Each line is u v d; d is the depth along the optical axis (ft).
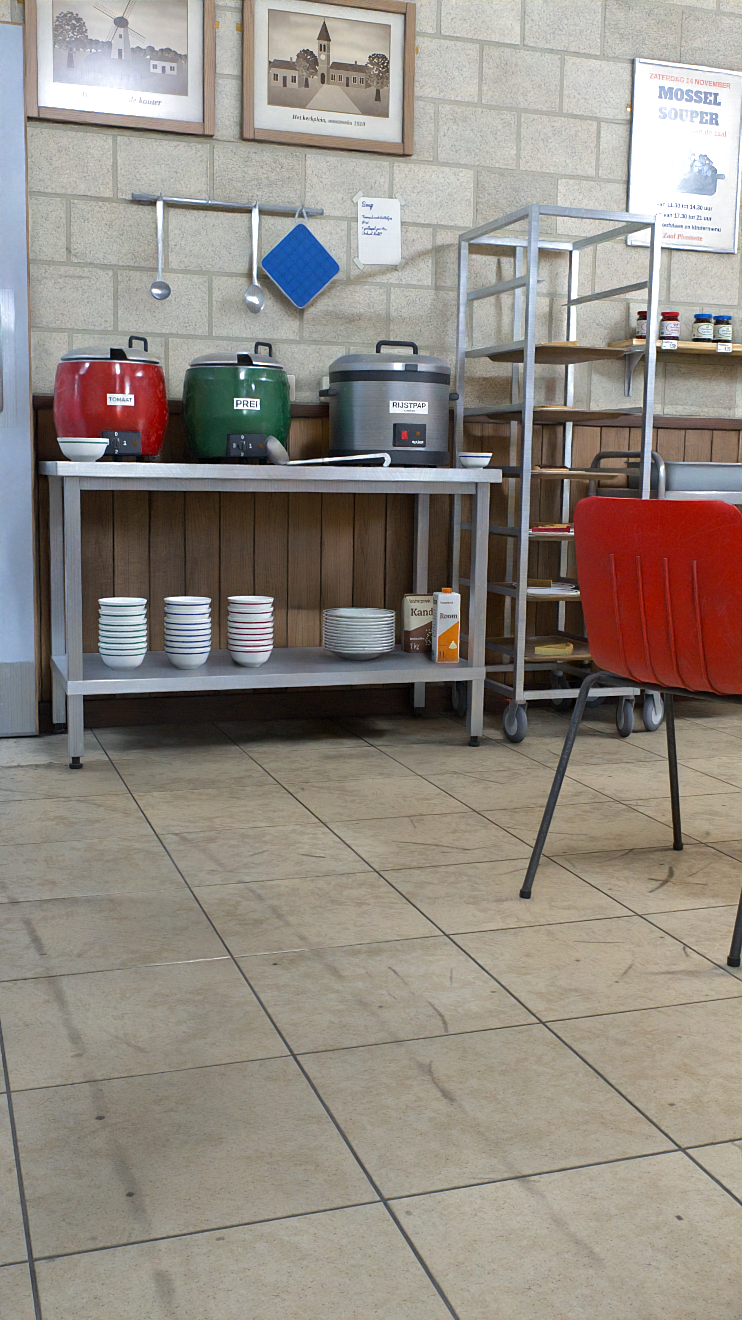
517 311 14.620
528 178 14.660
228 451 12.503
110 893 8.566
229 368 12.475
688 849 9.802
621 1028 6.623
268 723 14.325
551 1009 6.841
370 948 7.666
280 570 14.349
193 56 13.299
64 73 12.932
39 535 13.484
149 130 13.276
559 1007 6.869
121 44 13.063
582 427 15.270
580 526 8.202
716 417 15.860
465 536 14.993
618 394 15.389
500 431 14.950
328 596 14.567
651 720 14.119
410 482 12.710
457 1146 5.440
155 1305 4.378
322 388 14.105
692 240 15.383
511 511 14.937
